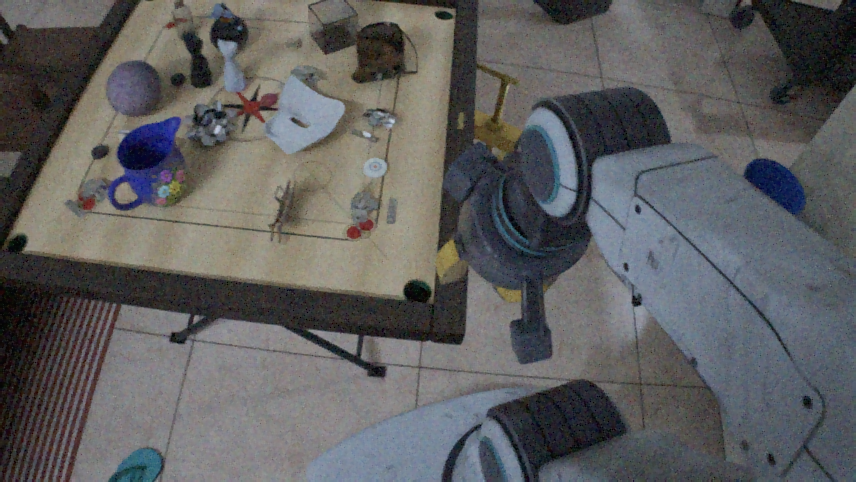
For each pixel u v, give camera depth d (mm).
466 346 1562
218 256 893
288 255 906
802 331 155
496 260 383
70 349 1437
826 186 1601
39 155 947
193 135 1000
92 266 841
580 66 2217
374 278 898
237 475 1326
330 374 1488
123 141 854
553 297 1663
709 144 2061
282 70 1125
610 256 264
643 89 2184
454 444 607
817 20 2324
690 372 1569
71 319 1483
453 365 1530
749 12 2413
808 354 151
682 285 214
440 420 620
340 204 965
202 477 1313
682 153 243
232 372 1463
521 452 401
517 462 401
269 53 1150
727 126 2126
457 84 1114
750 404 178
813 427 150
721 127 2119
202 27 1183
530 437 407
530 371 1538
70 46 1469
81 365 1418
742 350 184
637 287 246
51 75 1403
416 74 1147
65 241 880
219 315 848
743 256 185
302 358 1503
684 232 208
